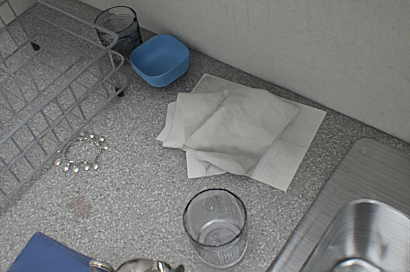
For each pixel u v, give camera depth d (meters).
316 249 0.628
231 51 0.840
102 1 1.013
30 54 0.939
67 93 0.886
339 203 0.660
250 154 0.721
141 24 0.976
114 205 0.716
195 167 0.733
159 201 0.709
